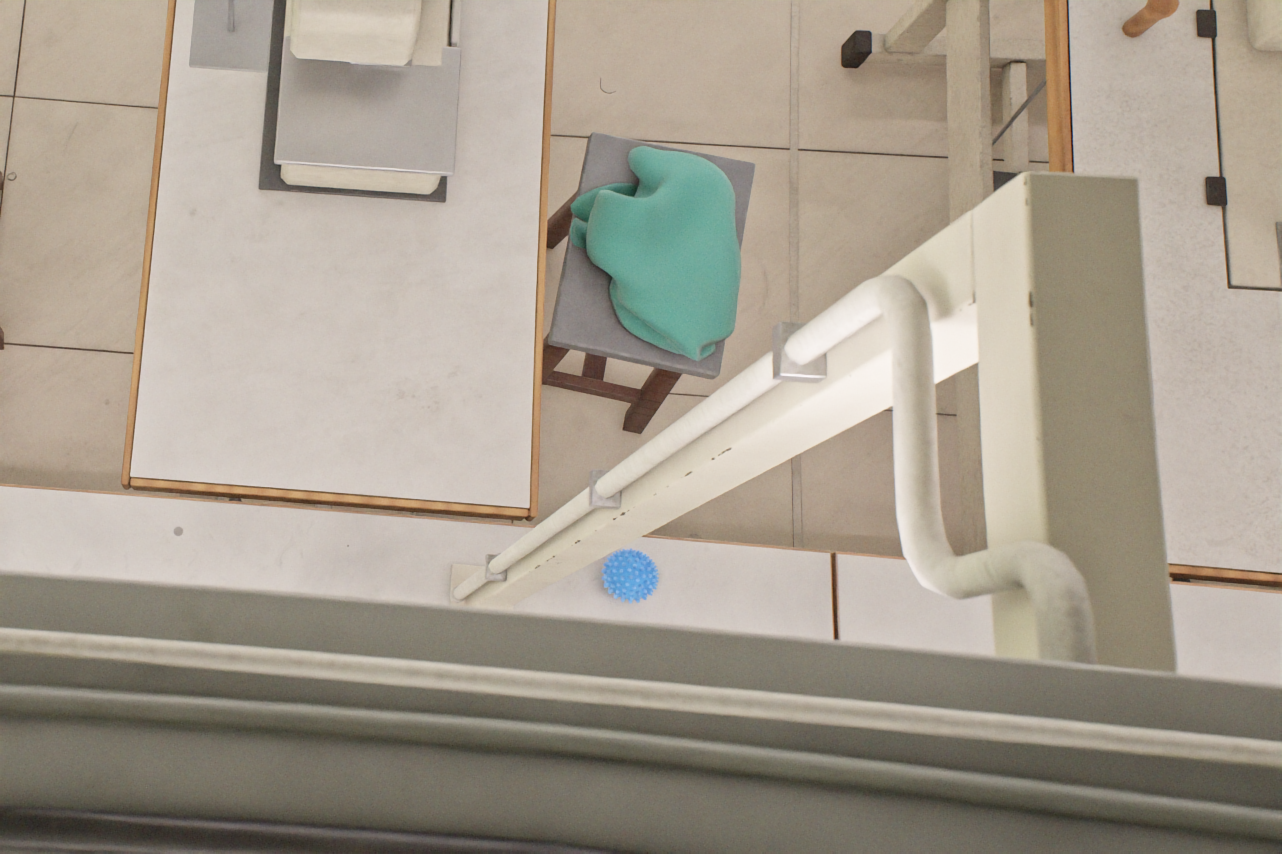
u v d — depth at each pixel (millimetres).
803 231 2827
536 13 2114
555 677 429
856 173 2856
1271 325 2001
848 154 2866
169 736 445
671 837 439
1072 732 430
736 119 2884
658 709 448
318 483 1946
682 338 2246
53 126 2880
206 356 1988
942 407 2744
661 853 438
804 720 430
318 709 441
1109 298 555
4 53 2917
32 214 2835
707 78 2905
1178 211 2039
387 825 439
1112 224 562
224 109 2078
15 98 2894
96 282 2801
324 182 2016
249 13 1745
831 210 2838
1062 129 2072
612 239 2280
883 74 2906
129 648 434
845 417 785
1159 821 434
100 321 2782
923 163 2861
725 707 428
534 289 2013
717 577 1917
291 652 434
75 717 441
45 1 2945
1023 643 542
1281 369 1986
